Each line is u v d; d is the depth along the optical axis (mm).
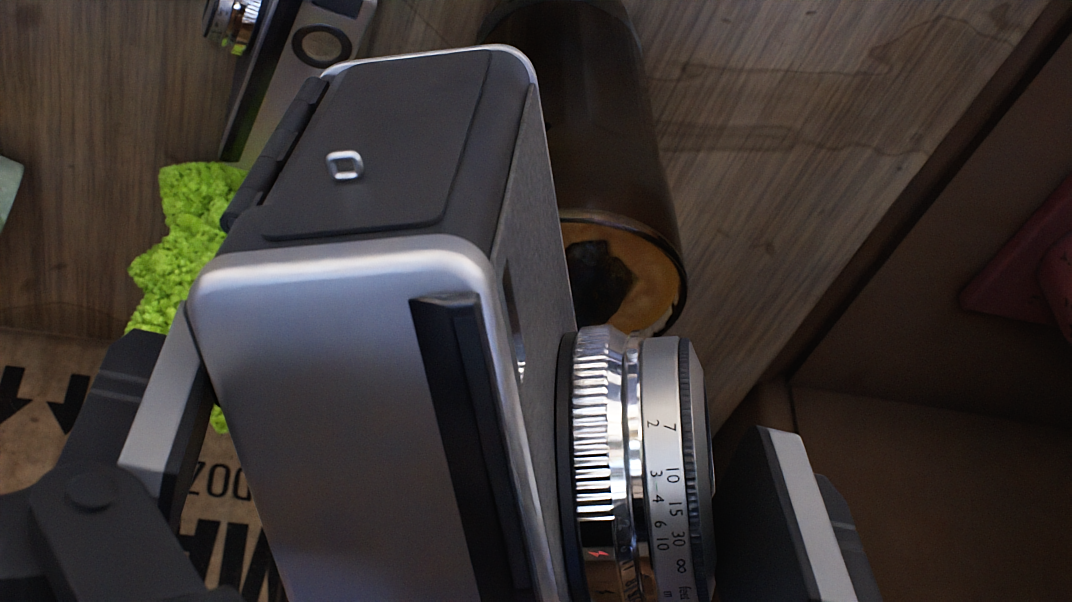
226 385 149
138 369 160
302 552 162
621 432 177
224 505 706
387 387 147
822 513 168
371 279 139
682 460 175
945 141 633
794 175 635
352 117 172
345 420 150
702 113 601
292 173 159
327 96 184
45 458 695
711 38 564
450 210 146
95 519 130
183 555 129
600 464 174
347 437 151
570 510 175
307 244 144
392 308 141
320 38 482
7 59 573
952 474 804
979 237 693
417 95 175
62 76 581
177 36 562
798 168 631
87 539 127
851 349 779
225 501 707
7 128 608
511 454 149
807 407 805
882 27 559
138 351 163
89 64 575
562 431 177
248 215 153
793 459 177
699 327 740
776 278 703
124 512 132
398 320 141
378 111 172
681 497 175
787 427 790
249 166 536
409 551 161
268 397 149
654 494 175
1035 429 847
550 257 190
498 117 170
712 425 828
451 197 149
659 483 175
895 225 685
